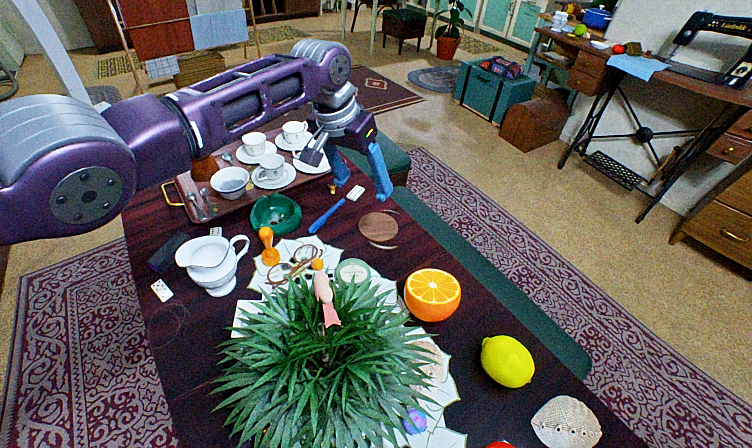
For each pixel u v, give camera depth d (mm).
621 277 1457
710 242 1459
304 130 983
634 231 1698
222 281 567
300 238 726
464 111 2534
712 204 1403
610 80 1685
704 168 1674
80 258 1336
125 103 267
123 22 2188
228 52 3256
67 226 228
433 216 1061
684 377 1112
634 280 1447
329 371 446
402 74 2986
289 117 2280
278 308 428
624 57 1521
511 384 484
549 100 2137
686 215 1814
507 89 2177
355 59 3201
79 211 229
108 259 1346
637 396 1057
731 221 1370
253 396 393
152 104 275
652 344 1204
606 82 1647
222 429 450
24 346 1047
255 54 3215
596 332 1239
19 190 188
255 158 905
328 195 830
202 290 617
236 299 610
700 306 1356
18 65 2780
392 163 1251
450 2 3212
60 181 203
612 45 1682
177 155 291
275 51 3293
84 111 230
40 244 1379
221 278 560
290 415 382
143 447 875
